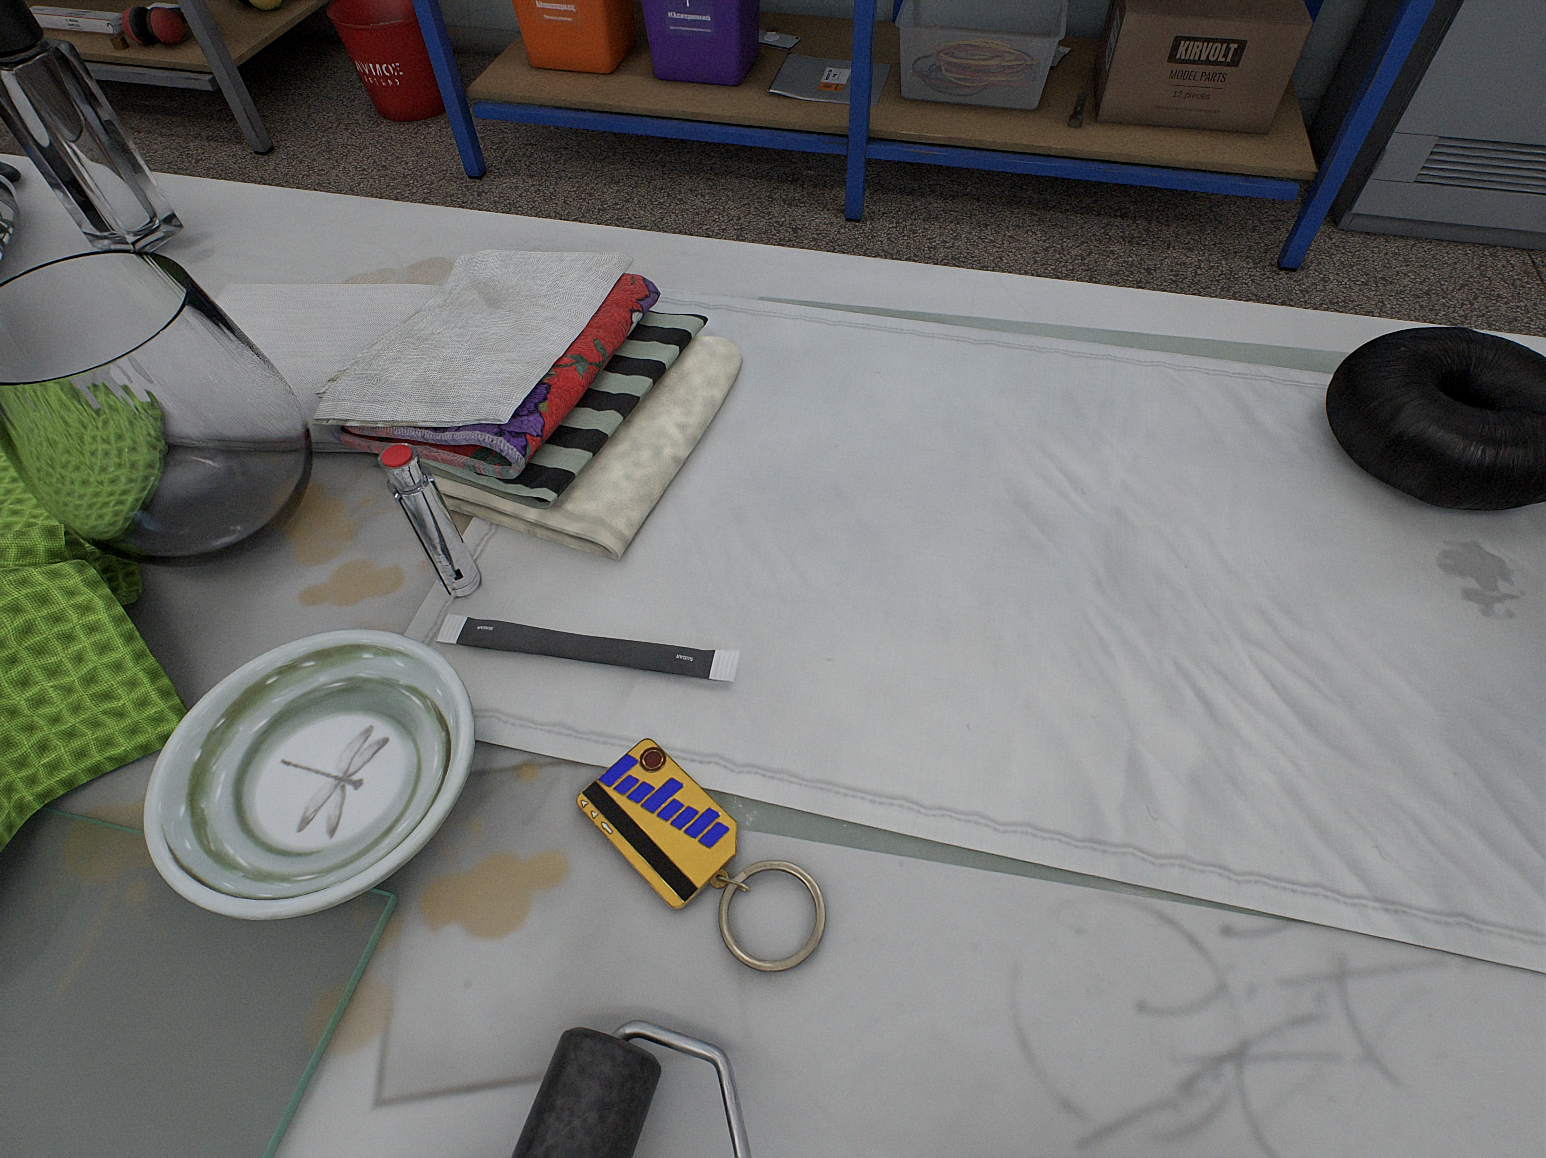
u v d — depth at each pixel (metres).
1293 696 0.304
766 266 0.468
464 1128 0.230
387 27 2.192
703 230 2.048
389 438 0.373
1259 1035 0.241
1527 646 0.315
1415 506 0.357
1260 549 0.344
